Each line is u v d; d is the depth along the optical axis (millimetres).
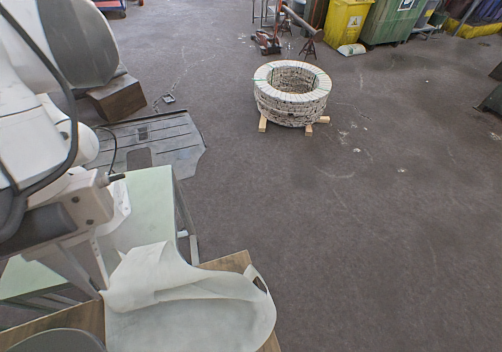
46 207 202
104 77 266
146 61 3003
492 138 2279
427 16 3436
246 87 2696
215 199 1729
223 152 2033
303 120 2156
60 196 206
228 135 2172
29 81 230
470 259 1513
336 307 1307
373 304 1324
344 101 2593
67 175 224
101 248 736
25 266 696
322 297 1337
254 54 3234
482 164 2054
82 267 253
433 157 2089
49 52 223
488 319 1308
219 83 2730
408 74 3036
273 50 3179
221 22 3942
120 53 3112
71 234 223
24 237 194
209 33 3635
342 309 1302
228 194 1761
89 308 517
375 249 1530
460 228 1651
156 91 2583
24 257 222
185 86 2666
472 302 1356
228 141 2121
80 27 225
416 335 1242
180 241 1516
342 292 1358
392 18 3138
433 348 1212
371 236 1587
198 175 1864
